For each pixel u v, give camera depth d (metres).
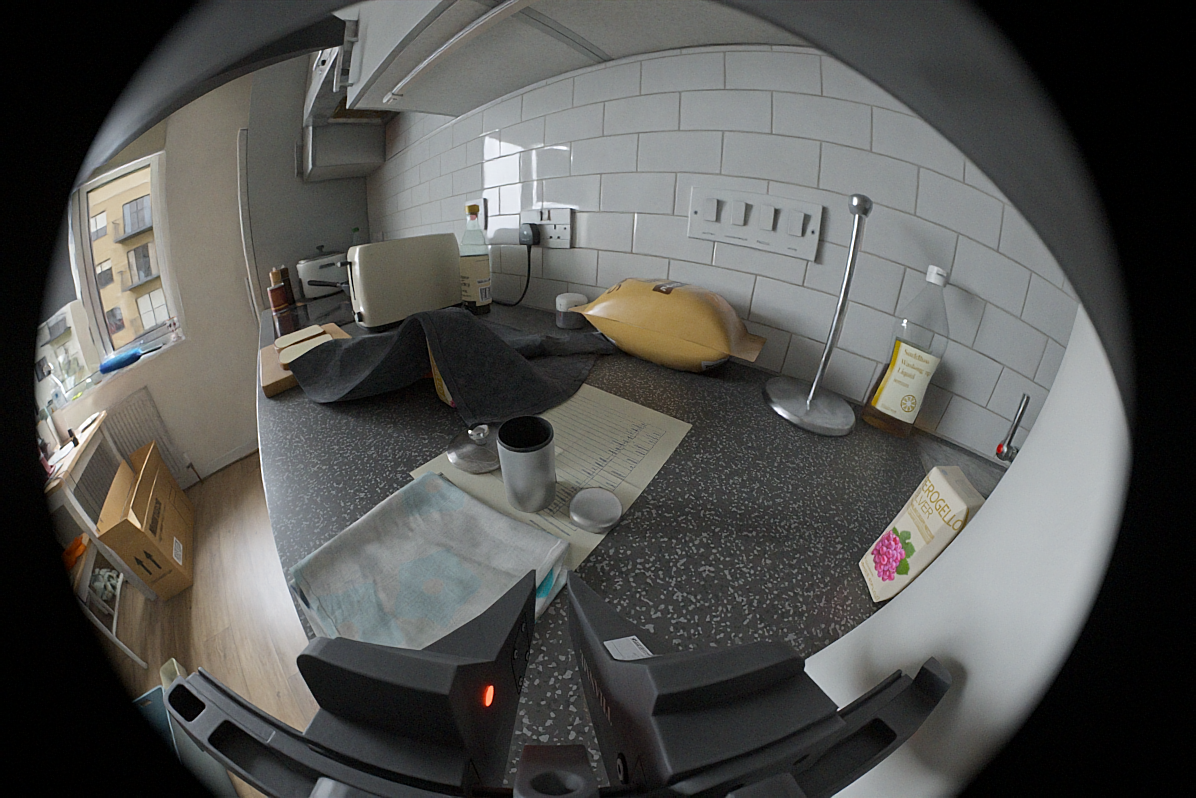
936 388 0.292
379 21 0.247
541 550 0.187
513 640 0.063
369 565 0.162
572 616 0.085
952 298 0.240
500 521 0.206
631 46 0.329
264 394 0.334
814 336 0.403
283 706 0.361
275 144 0.670
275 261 0.906
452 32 0.257
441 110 0.568
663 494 0.247
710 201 0.406
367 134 0.824
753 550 0.193
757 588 0.166
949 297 0.243
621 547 0.202
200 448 1.004
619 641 0.058
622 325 0.458
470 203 0.725
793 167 0.323
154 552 0.371
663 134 0.410
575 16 0.251
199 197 0.654
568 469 0.270
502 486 0.248
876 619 0.071
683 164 0.417
